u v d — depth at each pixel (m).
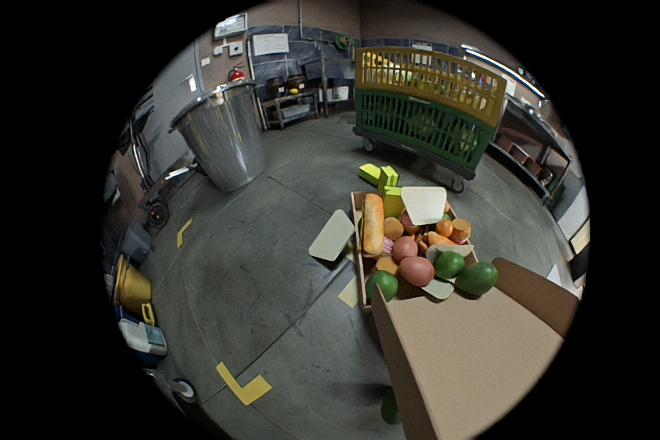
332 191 0.527
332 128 1.044
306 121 1.315
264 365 0.207
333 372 0.212
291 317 0.286
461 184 0.482
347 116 1.387
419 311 0.199
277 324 0.273
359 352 0.240
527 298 0.095
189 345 0.175
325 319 0.286
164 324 0.172
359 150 0.741
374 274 0.250
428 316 0.183
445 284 0.252
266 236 0.418
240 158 0.487
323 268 0.358
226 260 0.367
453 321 0.155
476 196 0.529
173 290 0.272
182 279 0.307
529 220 0.441
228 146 0.405
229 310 0.279
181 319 0.219
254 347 0.232
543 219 0.452
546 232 0.370
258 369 0.198
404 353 0.078
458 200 0.503
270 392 0.162
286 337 0.257
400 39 0.655
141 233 0.299
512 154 0.748
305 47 0.711
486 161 0.874
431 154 0.479
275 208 0.487
